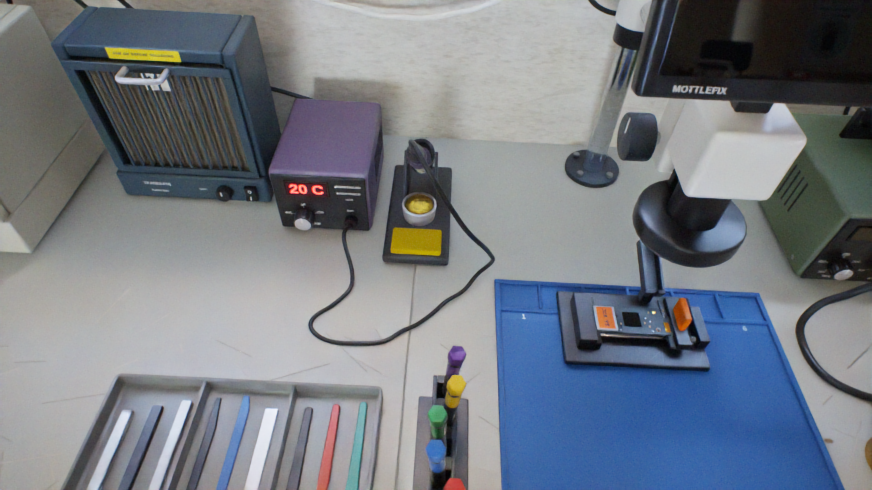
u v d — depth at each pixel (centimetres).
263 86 66.9
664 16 33.1
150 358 57.4
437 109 79.5
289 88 78.0
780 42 33.7
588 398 55.6
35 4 70.5
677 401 55.7
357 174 62.6
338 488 49.0
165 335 59.3
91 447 50.2
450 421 47.7
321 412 53.7
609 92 68.7
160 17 61.6
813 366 58.5
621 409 54.9
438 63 74.1
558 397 55.6
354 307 62.4
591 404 55.2
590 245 69.8
